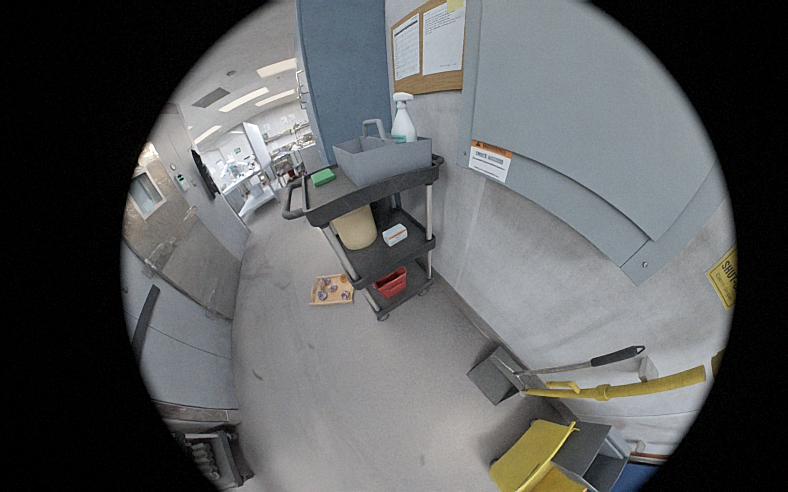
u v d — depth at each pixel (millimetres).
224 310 839
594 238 193
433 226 917
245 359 737
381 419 677
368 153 346
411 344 989
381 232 836
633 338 216
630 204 115
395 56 343
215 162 2011
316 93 361
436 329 1055
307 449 455
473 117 253
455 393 789
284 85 1454
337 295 1195
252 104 1411
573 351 441
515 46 94
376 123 375
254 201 2246
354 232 675
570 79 84
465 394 782
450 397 774
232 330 861
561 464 216
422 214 951
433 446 579
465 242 747
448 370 882
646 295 176
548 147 183
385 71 434
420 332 1041
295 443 458
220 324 741
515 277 581
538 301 526
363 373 853
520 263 529
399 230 753
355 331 1029
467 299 1017
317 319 1062
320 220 358
